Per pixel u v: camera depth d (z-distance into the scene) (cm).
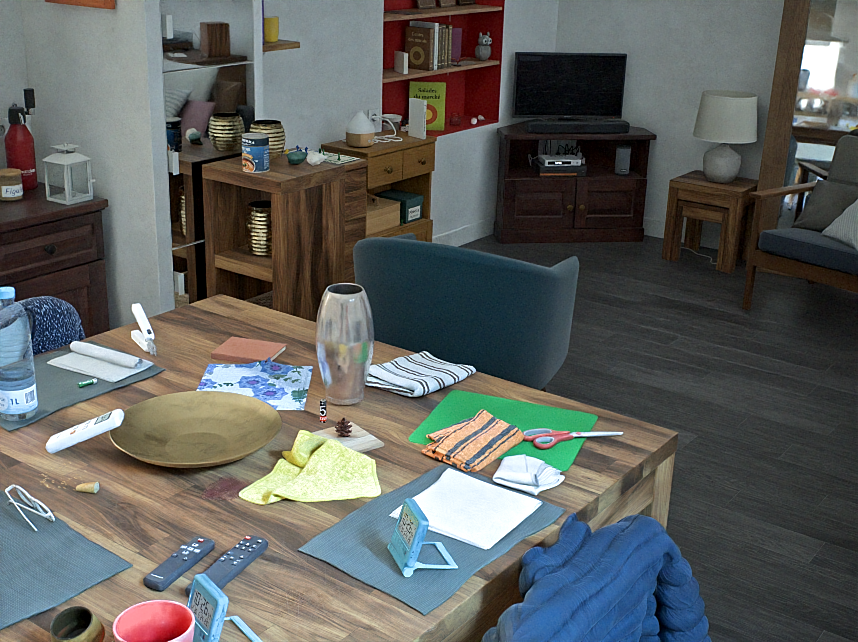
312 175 370.1
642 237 651.1
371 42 534.8
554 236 643.2
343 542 193.0
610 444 231.6
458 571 185.4
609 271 597.0
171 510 201.8
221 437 228.8
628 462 224.3
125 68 359.5
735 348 496.5
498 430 227.2
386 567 186.1
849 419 429.6
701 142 632.0
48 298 281.9
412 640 168.2
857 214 513.2
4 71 383.8
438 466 219.8
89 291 380.4
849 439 413.2
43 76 385.7
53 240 364.1
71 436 219.2
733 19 603.2
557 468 220.5
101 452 222.0
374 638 168.3
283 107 497.1
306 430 233.8
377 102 548.7
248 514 201.3
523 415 243.0
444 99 600.1
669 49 629.0
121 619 155.6
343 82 525.3
